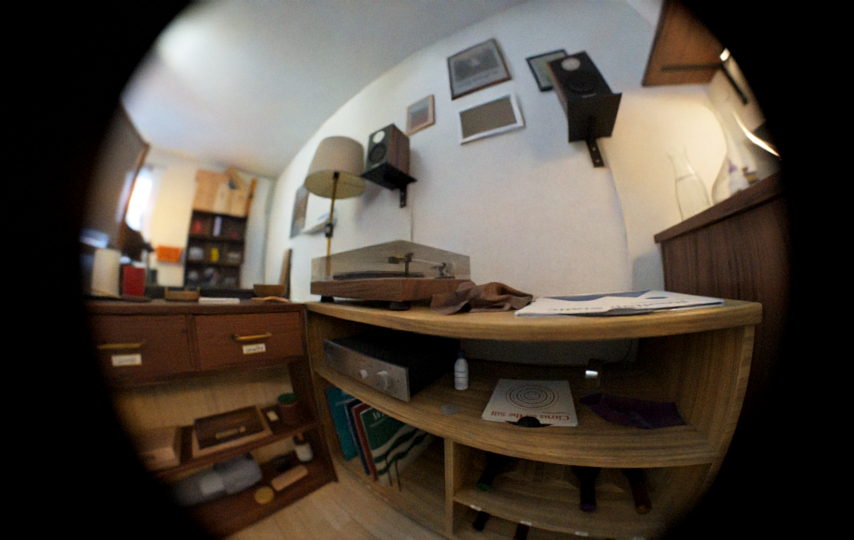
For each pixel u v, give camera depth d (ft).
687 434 0.373
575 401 1.050
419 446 1.956
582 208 1.811
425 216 2.887
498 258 2.299
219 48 1.723
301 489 1.118
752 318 0.228
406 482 1.447
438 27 2.792
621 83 1.407
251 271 7.539
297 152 6.848
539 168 2.075
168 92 1.809
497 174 2.355
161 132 2.708
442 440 2.214
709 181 0.940
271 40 2.192
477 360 2.170
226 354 1.021
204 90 2.474
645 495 0.390
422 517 1.007
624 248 1.550
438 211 2.776
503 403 1.204
